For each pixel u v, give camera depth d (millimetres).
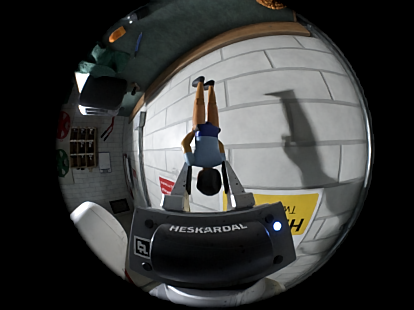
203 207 220
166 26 97
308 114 103
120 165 1066
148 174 406
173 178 280
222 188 188
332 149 77
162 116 316
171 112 284
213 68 199
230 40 151
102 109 226
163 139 307
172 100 285
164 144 303
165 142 300
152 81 375
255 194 152
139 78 312
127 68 209
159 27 91
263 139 150
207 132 97
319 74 69
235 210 63
